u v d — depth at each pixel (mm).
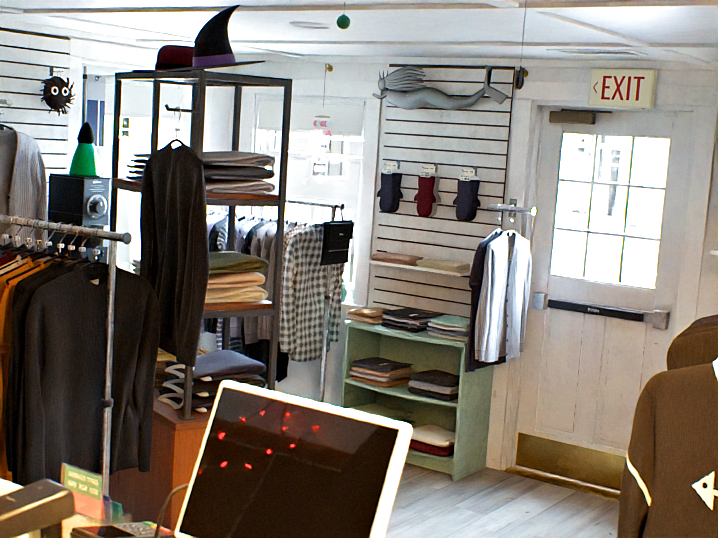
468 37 4721
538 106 5709
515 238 5567
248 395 1371
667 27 3868
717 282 5224
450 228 6018
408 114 6122
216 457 1367
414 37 4888
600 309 5585
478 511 5266
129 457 3658
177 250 3682
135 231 7328
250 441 1348
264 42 5602
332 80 6408
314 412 1313
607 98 5402
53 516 1484
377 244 6303
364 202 6337
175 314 3649
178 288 3612
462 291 6003
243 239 6192
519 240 5585
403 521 5061
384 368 5899
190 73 3727
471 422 5776
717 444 2432
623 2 3263
